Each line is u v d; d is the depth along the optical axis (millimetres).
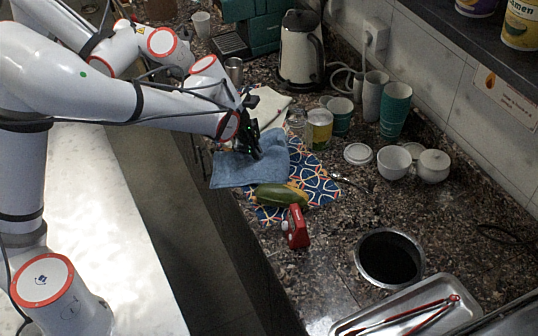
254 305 1880
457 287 1073
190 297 2088
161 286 1126
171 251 2252
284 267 1144
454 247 1162
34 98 762
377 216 1234
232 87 1223
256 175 1311
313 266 1142
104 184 1351
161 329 1054
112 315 1071
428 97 1349
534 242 1128
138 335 1047
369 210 1248
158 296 1109
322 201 1273
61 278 909
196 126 1026
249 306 2048
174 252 2248
